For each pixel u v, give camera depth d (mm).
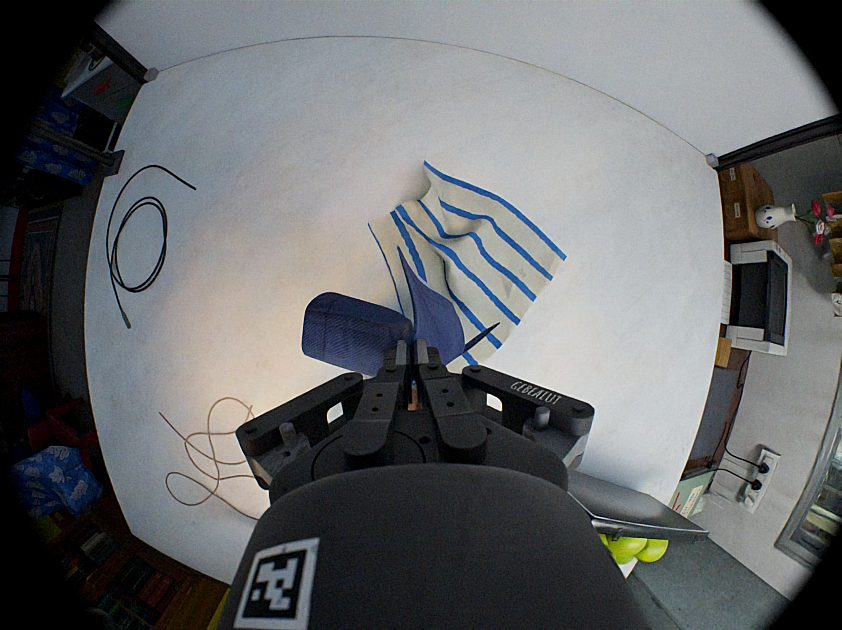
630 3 191
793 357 500
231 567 426
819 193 323
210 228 384
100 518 606
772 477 463
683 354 492
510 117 420
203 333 395
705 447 681
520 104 420
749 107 242
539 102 423
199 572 420
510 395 104
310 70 377
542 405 94
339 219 407
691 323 490
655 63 292
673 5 151
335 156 398
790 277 495
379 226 412
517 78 415
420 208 395
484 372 121
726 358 565
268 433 82
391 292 423
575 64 380
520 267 435
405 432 86
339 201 405
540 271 440
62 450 587
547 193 436
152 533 397
